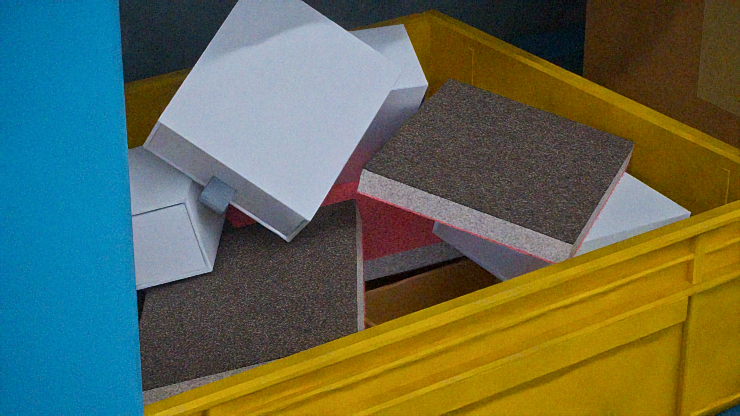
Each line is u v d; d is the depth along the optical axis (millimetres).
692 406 882
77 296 405
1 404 403
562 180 851
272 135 817
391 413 752
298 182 815
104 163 396
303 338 762
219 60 819
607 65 1129
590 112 972
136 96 972
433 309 753
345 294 786
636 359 844
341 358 724
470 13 1378
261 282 817
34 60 377
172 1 1220
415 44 1072
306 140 821
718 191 906
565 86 984
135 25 1210
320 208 870
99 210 400
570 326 806
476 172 837
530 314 786
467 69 1053
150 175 861
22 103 379
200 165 824
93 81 387
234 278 828
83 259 402
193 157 820
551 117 915
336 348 725
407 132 859
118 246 406
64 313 404
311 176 818
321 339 757
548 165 862
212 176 826
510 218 803
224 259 848
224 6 1246
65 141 389
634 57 1106
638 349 843
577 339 803
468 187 821
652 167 942
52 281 399
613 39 1118
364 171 816
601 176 865
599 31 1128
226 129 812
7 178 384
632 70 1110
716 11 1035
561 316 803
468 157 850
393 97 888
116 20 386
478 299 761
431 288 887
